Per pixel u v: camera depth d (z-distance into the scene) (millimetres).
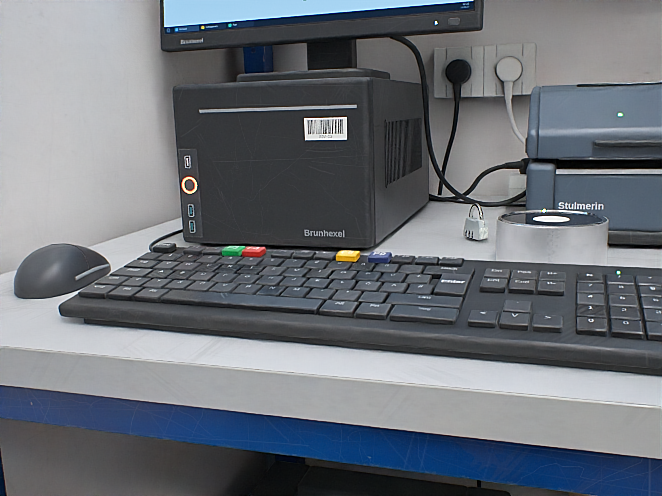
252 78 818
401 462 417
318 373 397
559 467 388
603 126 688
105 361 437
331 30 814
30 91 734
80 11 807
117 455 904
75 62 801
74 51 799
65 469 806
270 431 441
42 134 753
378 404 386
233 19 858
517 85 1066
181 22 886
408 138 868
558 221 649
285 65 1223
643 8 1038
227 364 416
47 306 555
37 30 741
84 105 819
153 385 429
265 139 717
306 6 821
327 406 396
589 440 354
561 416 356
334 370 401
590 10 1060
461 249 722
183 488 1075
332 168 701
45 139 758
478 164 1157
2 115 697
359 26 801
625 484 379
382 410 386
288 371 402
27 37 727
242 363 417
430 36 1139
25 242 733
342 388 390
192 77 1063
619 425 348
